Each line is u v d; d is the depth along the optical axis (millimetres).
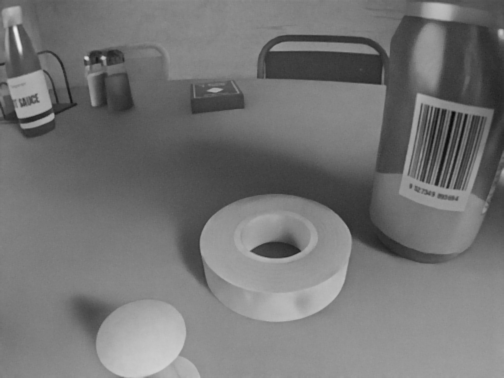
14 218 203
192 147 291
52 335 121
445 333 113
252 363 112
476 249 154
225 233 152
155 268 159
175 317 78
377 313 127
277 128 322
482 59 91
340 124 327
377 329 120
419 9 105
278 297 120
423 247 139
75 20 1184
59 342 118
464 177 116
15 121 434
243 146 286
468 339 108
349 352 113
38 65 335
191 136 315
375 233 174
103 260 165
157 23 1116
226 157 268
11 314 129
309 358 112
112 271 157
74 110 457
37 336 120
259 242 171
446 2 812
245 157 266
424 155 121
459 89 100
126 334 70
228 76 1164
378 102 400
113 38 1192
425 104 113
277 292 119
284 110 374
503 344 102
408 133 124
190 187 228
